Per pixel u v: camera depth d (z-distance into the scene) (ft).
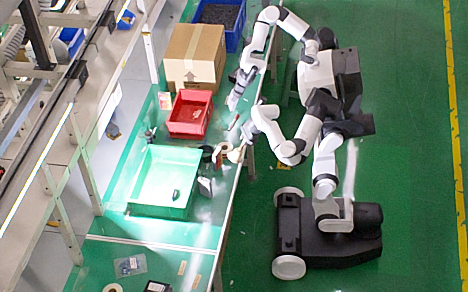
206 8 14.006
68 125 8.995
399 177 14.203
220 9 13.831
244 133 10.089
